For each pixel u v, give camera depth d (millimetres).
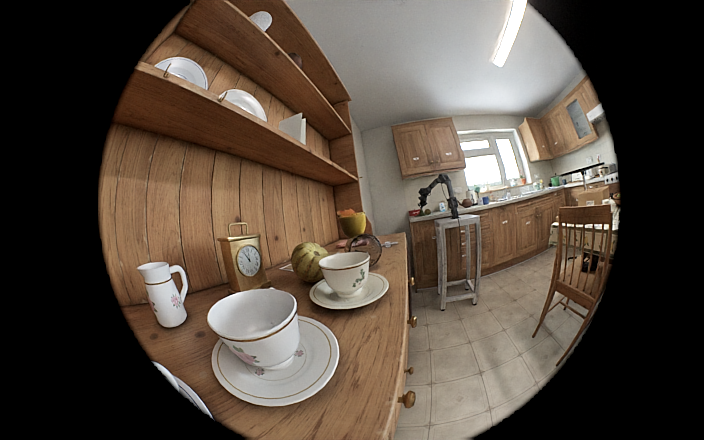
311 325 132
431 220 1507
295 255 281
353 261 276
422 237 1531
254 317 106
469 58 791
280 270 391
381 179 2296
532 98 887
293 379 55
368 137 2391
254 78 358
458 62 897
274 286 273
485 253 1280
